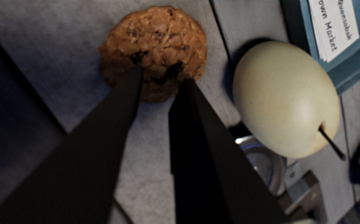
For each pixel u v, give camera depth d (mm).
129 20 117
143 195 155
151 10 123
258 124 112
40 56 113
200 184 51
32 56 111
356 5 222
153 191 158
